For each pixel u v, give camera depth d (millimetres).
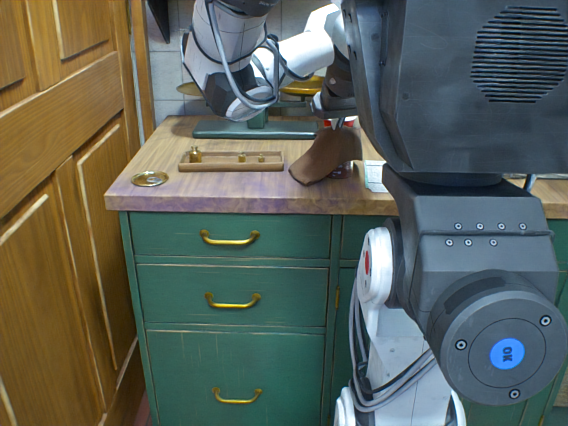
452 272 462
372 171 1173
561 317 421
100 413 1323
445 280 464
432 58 407
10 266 874
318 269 1158
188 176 1156
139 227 1125
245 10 534
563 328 421
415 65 410
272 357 1274
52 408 1031
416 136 441
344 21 588
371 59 495
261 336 1246
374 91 503
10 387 870
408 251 521
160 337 1258
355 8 486
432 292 468
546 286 465
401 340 685
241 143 1356
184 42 721
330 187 1105
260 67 788
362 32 488
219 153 1241
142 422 1586
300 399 1335
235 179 1141
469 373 433
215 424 1387
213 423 1385
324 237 1121
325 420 1366
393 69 437
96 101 1242
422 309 473
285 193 1076
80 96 1146
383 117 503
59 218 1083
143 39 1484
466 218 489
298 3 1466
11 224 890
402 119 434
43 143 978
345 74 915
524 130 436
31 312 949
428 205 496
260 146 1335
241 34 627
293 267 1159
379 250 591
